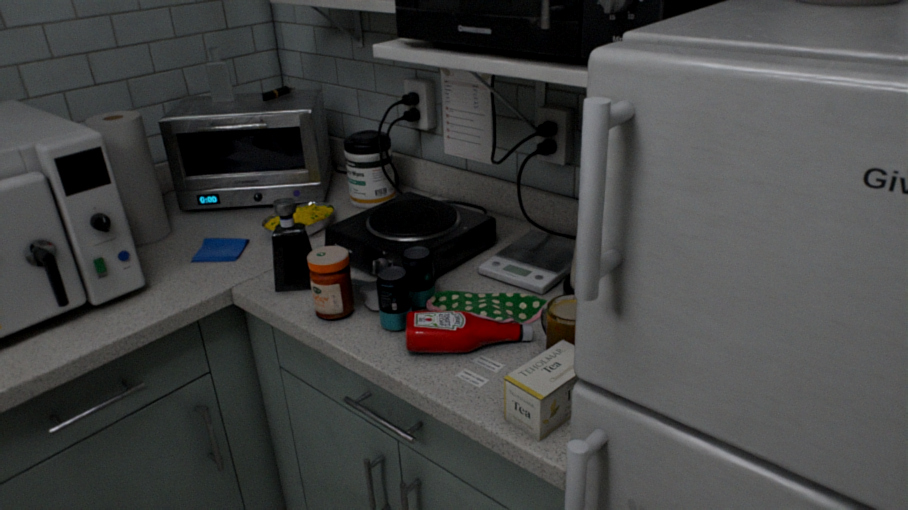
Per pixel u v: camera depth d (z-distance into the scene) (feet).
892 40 1.801
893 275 1.648
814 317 1.816
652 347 2.210
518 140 4.988
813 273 1.775
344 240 4.556
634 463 2.456
